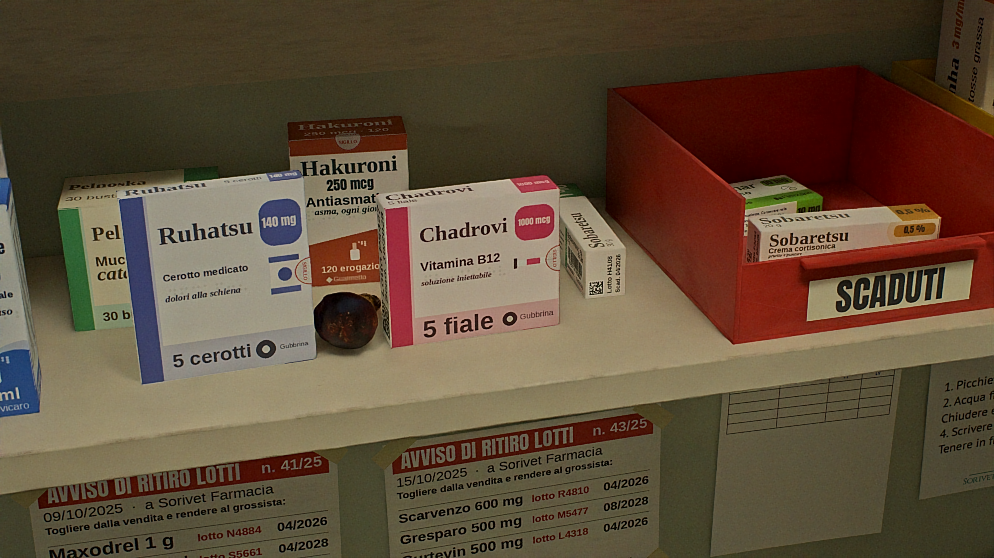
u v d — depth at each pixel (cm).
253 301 76.1
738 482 113.0
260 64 91.2
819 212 88.0
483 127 96.5
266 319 76.7
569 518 110.5
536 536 110.4
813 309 79.8
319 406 73.7
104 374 77.3
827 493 115.6
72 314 84.2
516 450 106.9
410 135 95.5
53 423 72.5
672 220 85.9
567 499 109.8
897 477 117.1
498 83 95.6
